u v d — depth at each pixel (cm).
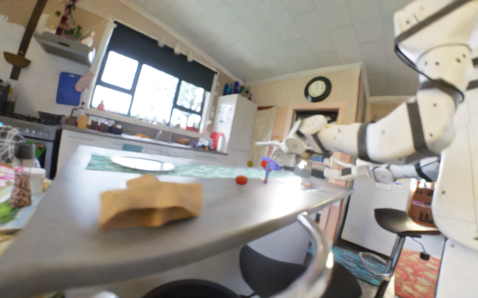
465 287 21.4
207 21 212.4
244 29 210.8
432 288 104.2
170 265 21.0
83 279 13.3
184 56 265.0
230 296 40.9
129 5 199.5
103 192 25.2
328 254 22.2
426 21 21.4
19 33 120.7
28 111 138.6
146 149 191.4
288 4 156.3
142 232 23.3
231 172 101.3
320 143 46.7
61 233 16.3
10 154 53.3
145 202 22.8
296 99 270.2
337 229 200.0
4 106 117.4
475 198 20.6
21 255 10.9
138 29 214.5
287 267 67.6
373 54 177.9
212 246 26.2
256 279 52.7
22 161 32.0
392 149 25.7
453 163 25.1
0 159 53.0
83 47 153.1
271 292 49.4
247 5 172.0
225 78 337.9
